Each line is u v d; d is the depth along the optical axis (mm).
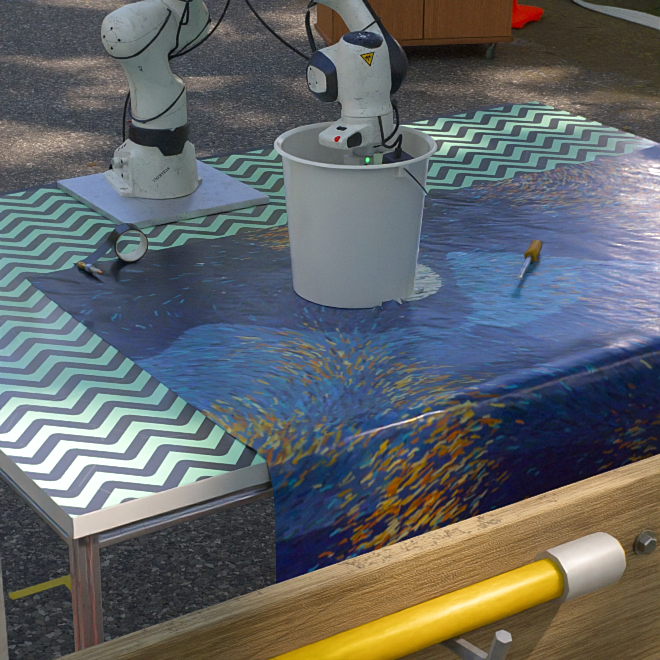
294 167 2769
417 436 2442
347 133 2778
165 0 3237
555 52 7689
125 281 2947
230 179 3453
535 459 2586
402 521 2469
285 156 2761
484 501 2553
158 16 3198
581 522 1026
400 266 2830
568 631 1054
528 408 2549
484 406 2507
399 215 2779
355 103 2787
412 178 2768
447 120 3944
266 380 2561
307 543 2376
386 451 2414
